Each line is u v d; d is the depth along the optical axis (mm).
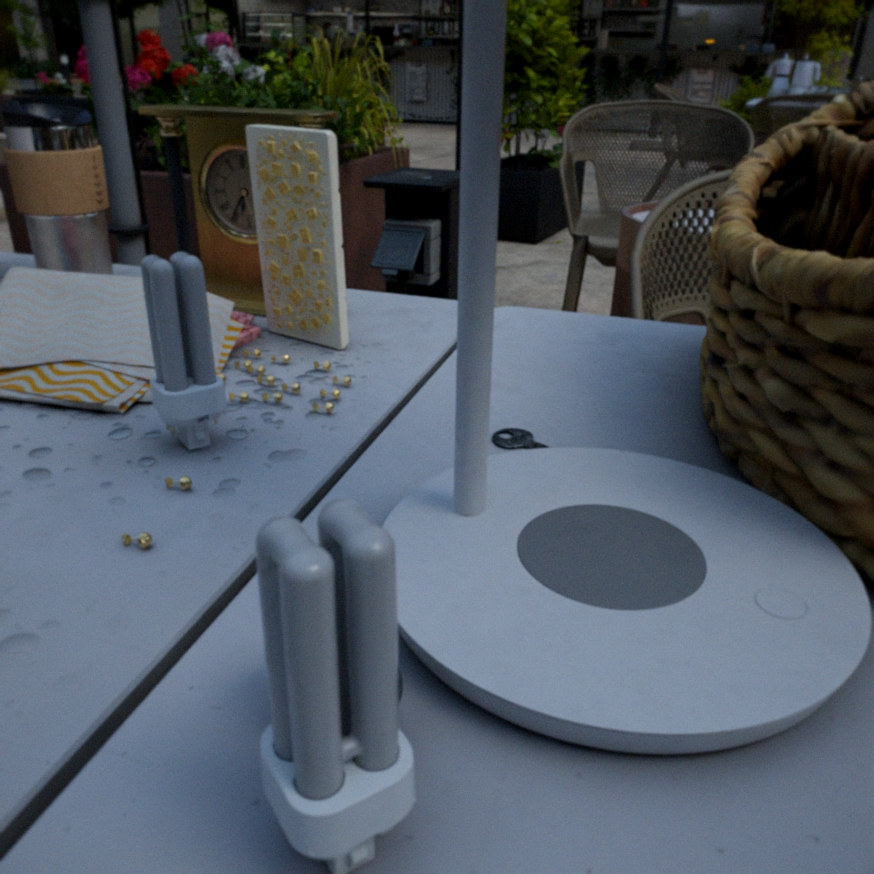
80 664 273
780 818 223
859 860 212
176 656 288
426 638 265
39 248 668
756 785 233
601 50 10898
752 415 386
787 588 292
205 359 403
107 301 524
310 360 550
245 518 361
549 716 235
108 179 1085
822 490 329
